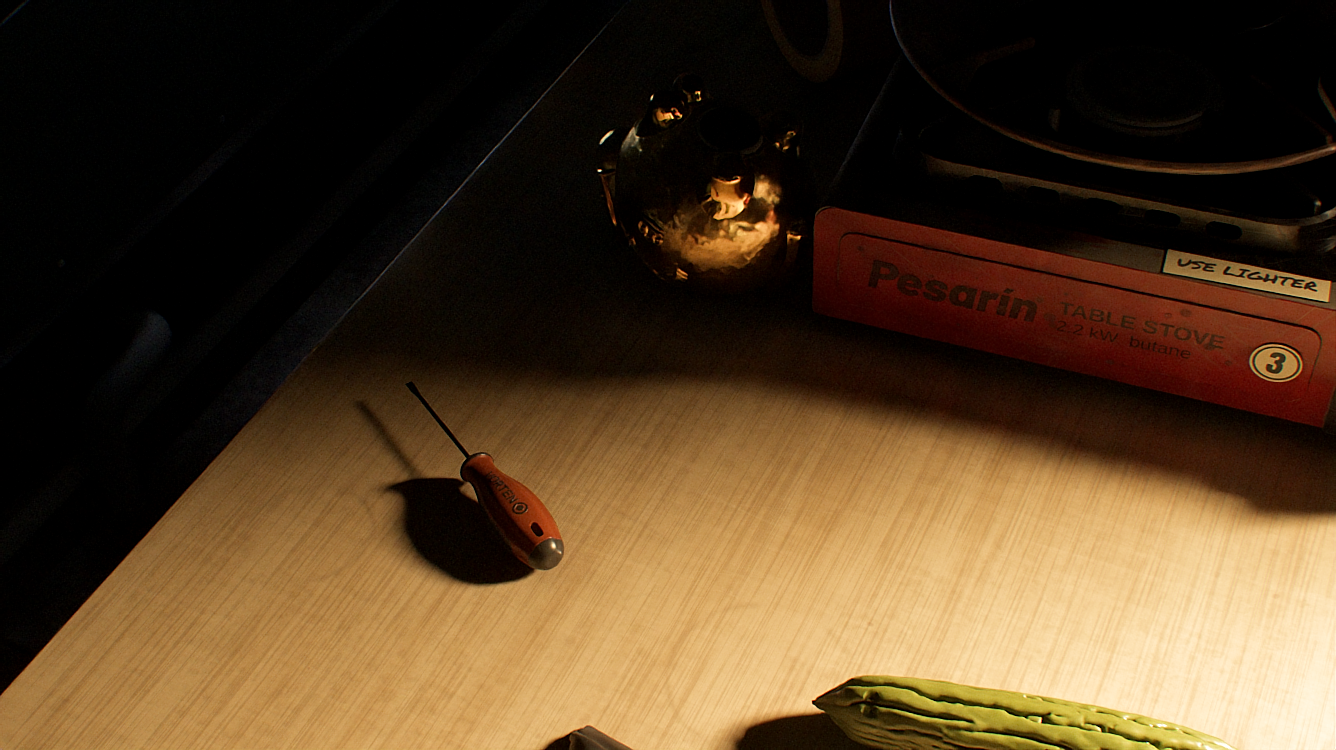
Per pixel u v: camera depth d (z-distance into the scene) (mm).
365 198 2166
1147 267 805
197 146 1857
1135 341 832
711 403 876
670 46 1120
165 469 1896
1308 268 798
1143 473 828
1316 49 895
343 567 806
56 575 1789
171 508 838
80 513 1819
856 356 897
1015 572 786
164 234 1816
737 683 748
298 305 2100
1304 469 825
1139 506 812
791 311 925
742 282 891
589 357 905
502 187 1017
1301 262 802
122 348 1856
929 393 874
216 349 1965
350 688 755
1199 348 820
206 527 828
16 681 765
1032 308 842
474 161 2291
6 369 1652
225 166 1880
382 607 787
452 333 923
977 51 913
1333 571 779
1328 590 771
